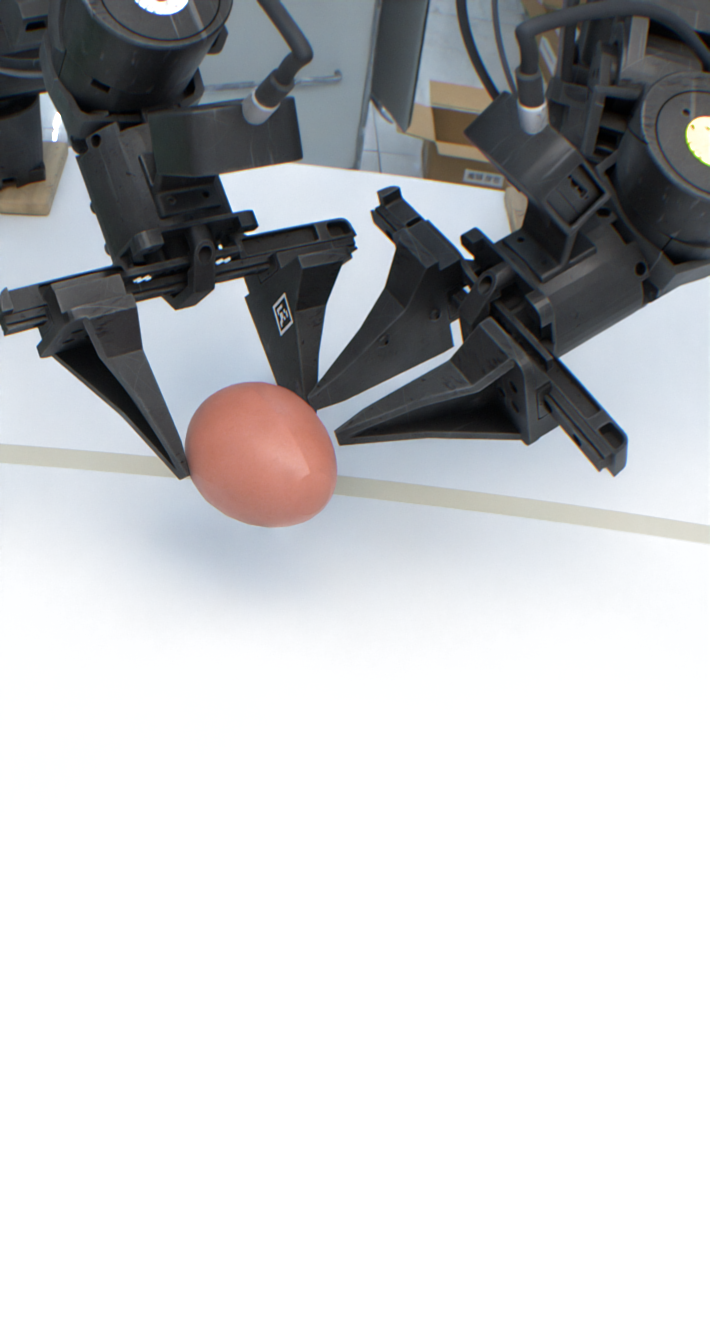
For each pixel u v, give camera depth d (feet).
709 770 1.700
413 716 1.763
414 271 1.514
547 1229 1.350
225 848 1.653
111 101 1.473
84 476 2.029
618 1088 1.445
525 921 1.581
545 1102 1.442
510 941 1.566
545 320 1.433
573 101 1.961
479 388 1.469
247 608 1.874
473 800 1.685
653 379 2.173
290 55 1.148
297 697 1.784
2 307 1.503
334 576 1.906
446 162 6.853
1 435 2.086
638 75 1.428
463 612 1.865
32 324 1.541
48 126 7.545
